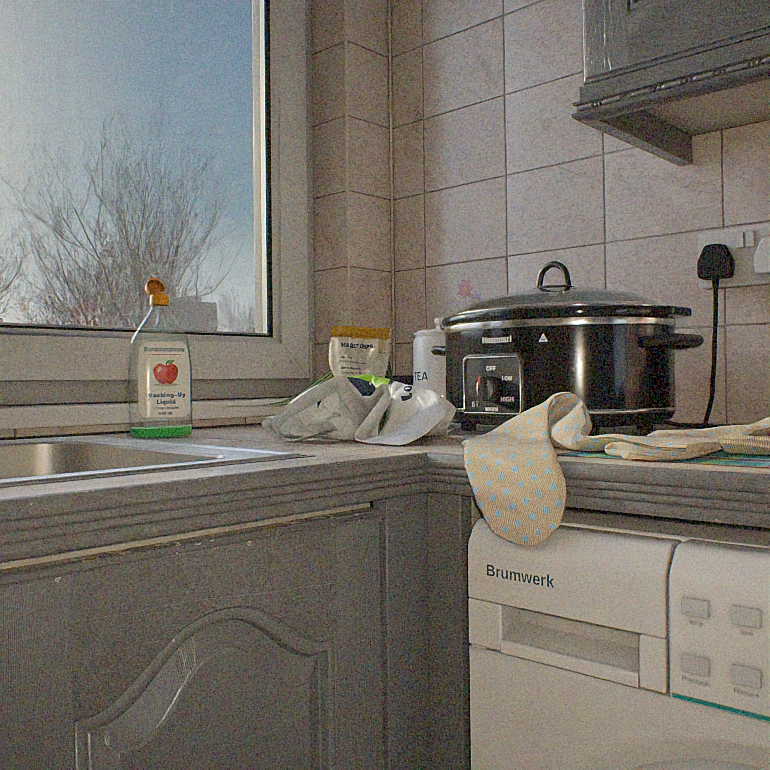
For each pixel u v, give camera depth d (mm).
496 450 795
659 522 761
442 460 839
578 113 1052
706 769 616
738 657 620
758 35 908
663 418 1088
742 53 915
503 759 775
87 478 653
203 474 681
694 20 953
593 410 1051
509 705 770
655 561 671
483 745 791
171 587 645
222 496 663
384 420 1104
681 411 1298
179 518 635
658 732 667
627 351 1053
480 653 793
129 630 617
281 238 1606
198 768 661
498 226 1540
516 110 1510
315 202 1700
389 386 1092
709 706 635
